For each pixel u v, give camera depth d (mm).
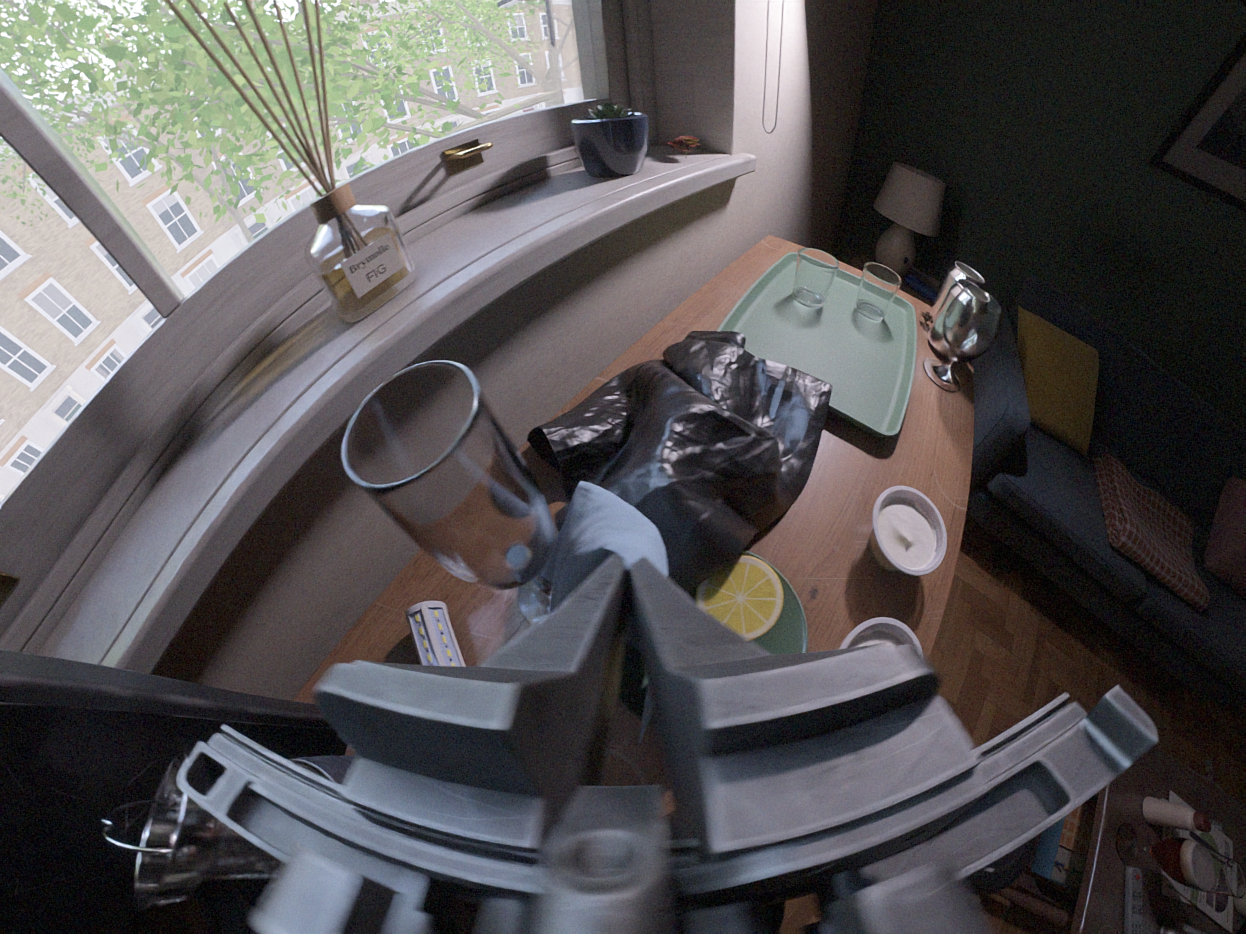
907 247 917
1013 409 599
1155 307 399
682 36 285
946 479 307
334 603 273
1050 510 604
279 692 233
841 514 303
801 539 295
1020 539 737
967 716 674
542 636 63
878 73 648
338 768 105
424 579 299
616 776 207
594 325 401
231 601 174
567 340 379
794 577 278
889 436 324
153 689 59
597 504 244
